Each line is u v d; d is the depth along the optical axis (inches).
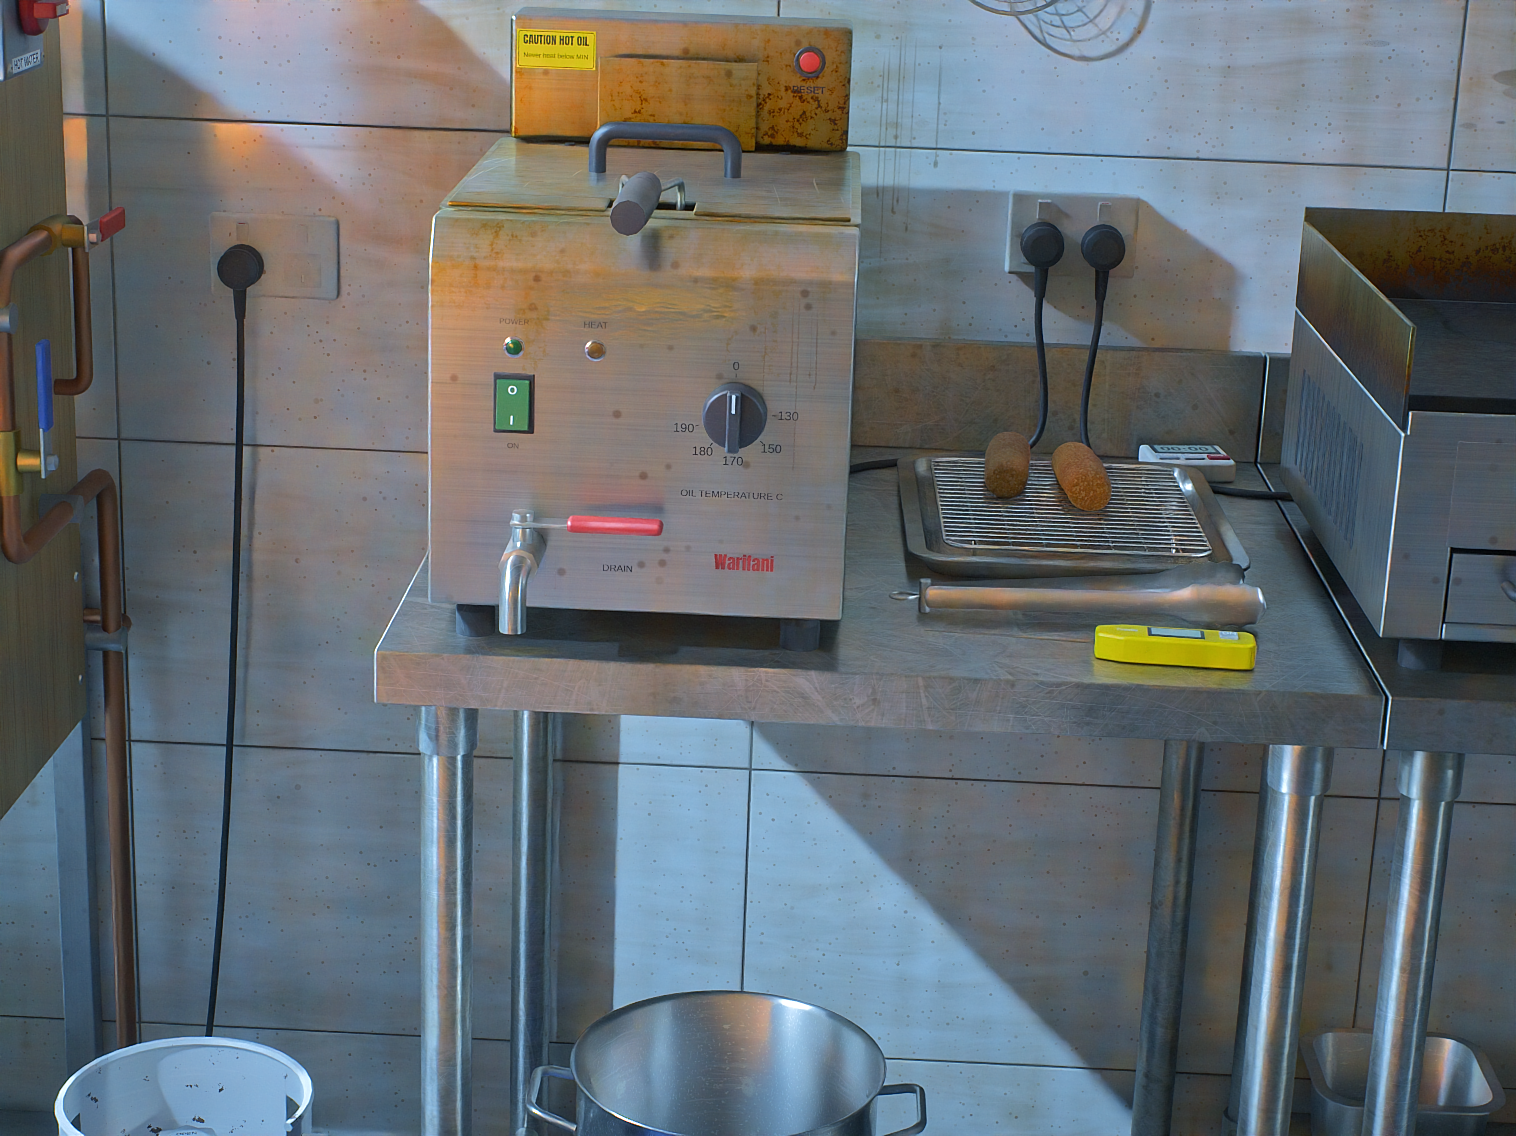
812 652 73.90
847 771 100.67
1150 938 99.82
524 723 97.79
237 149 94.64
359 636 99.82
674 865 102.03
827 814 101.22
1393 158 93.29
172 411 97.52
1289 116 93.00
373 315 96.21
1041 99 93.13
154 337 96.74
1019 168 93.84
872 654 73.92
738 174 77.39
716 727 100.37
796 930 102.66
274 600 99.53
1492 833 100.49
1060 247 93.06
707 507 71.93
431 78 93.66
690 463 71.59
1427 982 75.81
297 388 97.10
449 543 72.48
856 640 75.04
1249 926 99.53
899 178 94.09
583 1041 87.93
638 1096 91.40
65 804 100.70
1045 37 92.51
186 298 96.28
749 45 82.54
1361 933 101.88
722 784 100.99
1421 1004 75.93
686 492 71.83
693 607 72.77
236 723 101.02
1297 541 86.33
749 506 71.88
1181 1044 103.50
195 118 94.46
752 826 101.47
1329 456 80.75
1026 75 92.91
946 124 93.50
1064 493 87.23
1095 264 93.19
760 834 101.56
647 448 71.51
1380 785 100.14
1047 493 90.34
